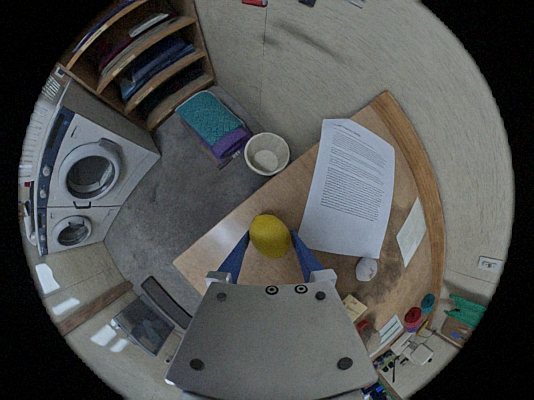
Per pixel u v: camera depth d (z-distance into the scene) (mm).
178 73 752
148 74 512
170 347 660
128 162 681
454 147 99
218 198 1004
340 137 239
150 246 942
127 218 930
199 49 594
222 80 888
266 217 184
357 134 242
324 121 263
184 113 752
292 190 229
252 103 848
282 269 223
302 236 226
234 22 278
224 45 469
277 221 183
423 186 232
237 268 122
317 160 233
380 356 227
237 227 221
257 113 914
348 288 230
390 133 254
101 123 321
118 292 644
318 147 235
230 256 127
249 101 857
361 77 220
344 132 240
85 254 519
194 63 766
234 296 68
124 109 541
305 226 227
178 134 997
